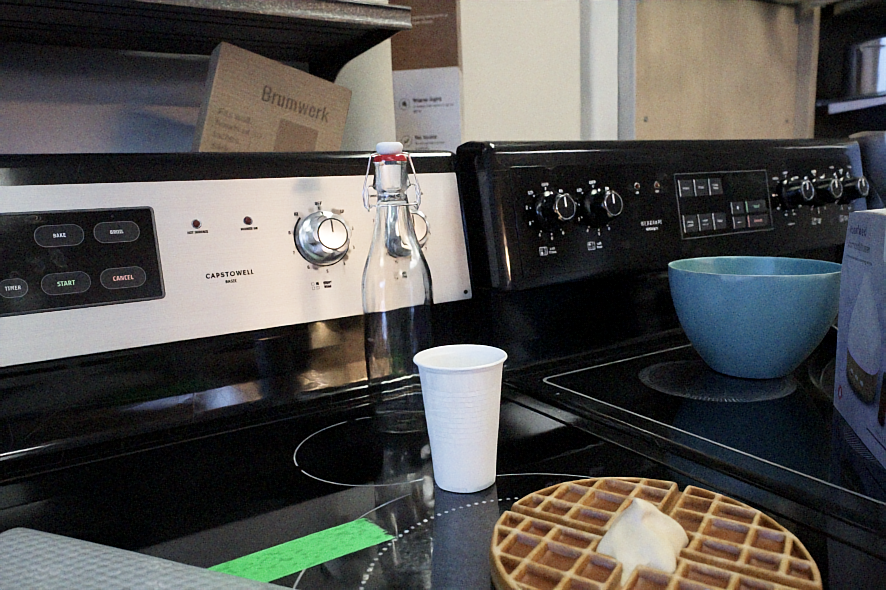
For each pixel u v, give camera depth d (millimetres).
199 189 620
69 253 563
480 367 457
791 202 976
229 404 660
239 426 642
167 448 598
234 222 634
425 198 740
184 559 412
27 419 576
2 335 538
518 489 486
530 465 526
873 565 375
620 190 825
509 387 748
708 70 1899
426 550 409
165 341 598
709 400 660
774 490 473
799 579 336
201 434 625
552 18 1726
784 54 2066
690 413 626
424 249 736
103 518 471
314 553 411
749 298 666
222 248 627
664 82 1816
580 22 1773
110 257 579
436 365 516
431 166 747
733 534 391
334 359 717
